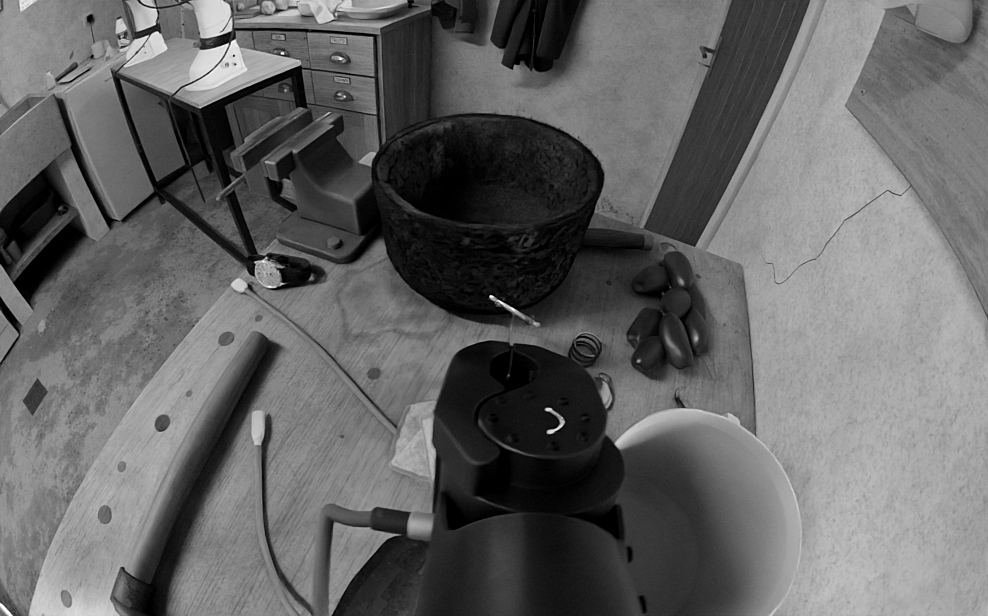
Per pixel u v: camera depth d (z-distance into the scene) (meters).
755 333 0.504
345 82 1.475
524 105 1.791
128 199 1.727
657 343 0.441
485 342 0.224
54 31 1.102
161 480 0.308
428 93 1.860
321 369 0.415
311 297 0.474
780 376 0.409
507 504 0.114
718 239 0.768
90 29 1.359
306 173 0.479
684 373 0.461
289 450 0.354
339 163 0.520
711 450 0.276
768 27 0.688
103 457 0.303
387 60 1.422
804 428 0.332
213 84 1.002
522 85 1.723
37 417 1.016
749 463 0.253
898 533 0.170
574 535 0.100
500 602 0.079
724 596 0.233
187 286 1.553
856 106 0.325
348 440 0.370
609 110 1.678
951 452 0.151
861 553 0.196
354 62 1.402
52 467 0.924
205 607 0.246
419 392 0.413
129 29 1.642
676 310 0.468
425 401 0.407
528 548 0.094
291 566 0.287
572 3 1.346
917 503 0.165
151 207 1.865
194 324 1.438
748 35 0.830
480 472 0.114
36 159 1.089
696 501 0.314
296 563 0.290
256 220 1.863
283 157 0.448
